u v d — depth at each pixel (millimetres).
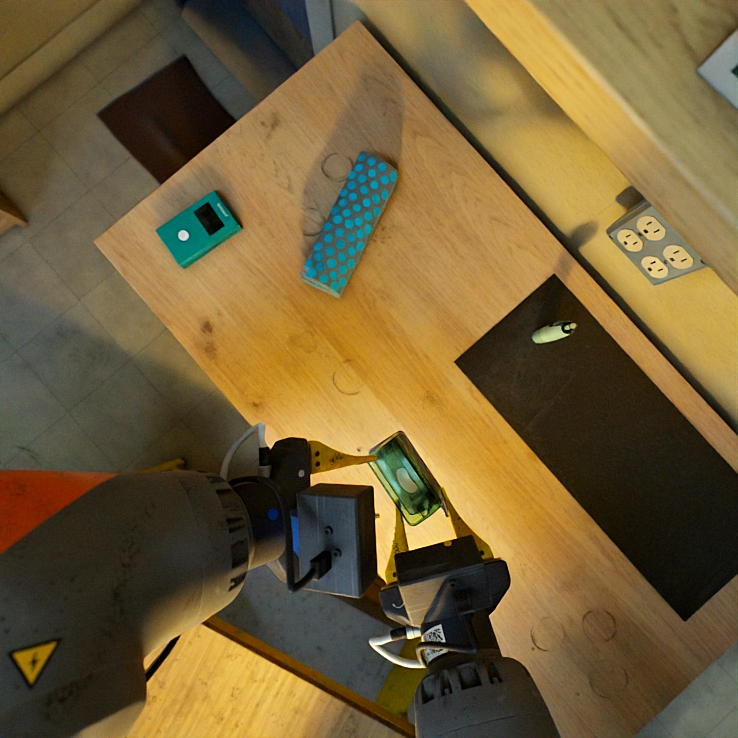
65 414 1528
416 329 679
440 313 681
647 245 498
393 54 729
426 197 690
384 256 685
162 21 1602
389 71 701
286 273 684
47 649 169
